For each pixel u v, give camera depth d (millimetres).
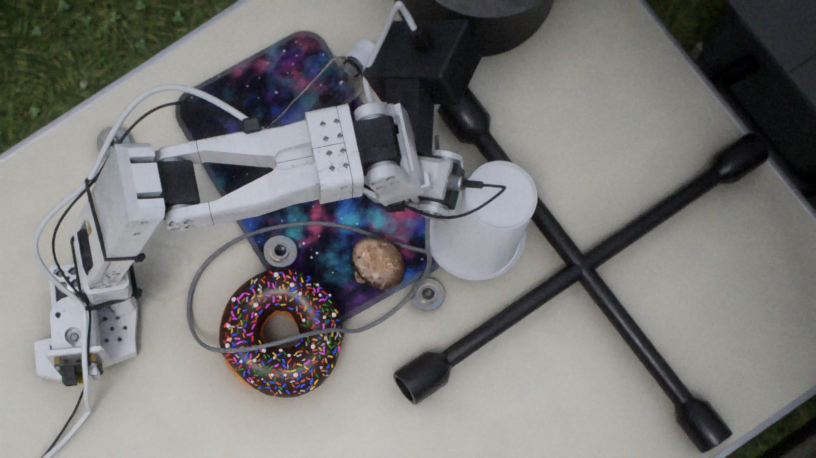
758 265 1009
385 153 766
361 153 766
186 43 1040
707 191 1000
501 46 1027
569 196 1018
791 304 1003
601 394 991
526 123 1029
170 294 1004
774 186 1020
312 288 951
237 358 951
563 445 984
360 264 972
